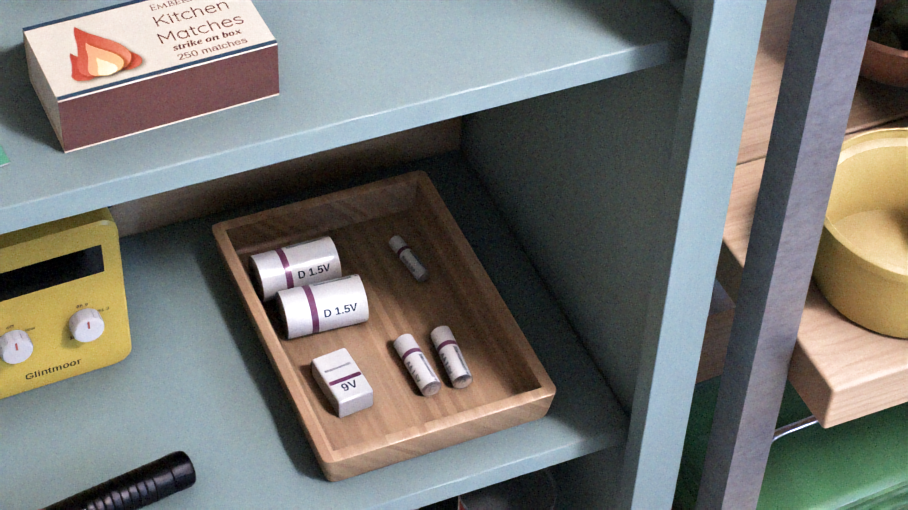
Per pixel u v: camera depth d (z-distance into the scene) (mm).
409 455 1324
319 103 1061
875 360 1247
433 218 1468
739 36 1071
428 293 1431
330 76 1077
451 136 1542
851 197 1323
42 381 1361
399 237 1457
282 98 1063
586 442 1351
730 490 1350
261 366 1386
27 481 1307
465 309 1421
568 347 1408
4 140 1032
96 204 1020
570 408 1368
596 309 1371
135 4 1059
